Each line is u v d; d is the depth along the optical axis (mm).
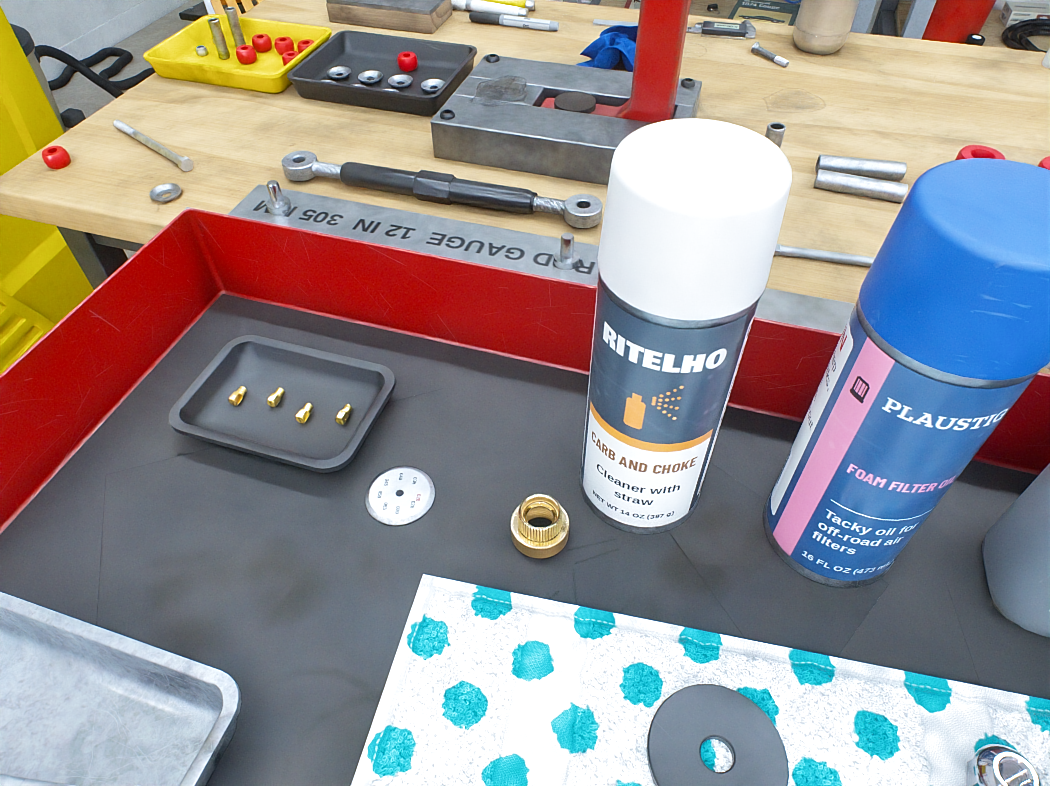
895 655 327
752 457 405
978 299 220
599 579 355
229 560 365
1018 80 917
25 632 331
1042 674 321
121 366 439
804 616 340
